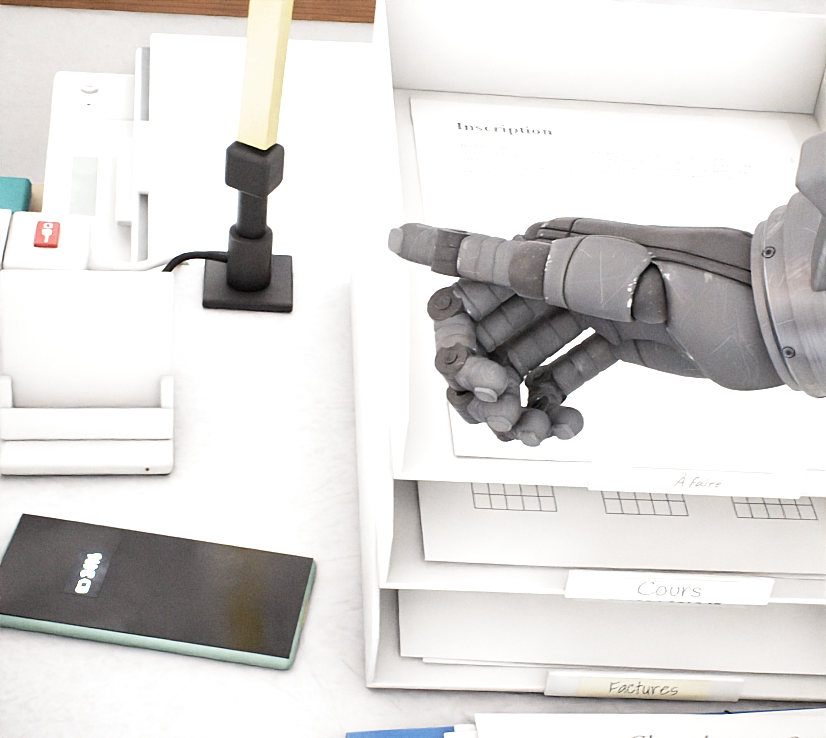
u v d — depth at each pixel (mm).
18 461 923
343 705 833
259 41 983
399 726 827
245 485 943
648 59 1013
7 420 929
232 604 864
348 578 897
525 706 844
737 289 557
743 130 1017
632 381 827
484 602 881
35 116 1734
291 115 1492
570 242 581
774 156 998
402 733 814
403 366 751
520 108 1012
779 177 982
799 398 830
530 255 581
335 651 859
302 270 1322
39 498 920
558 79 1017
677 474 766
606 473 764
